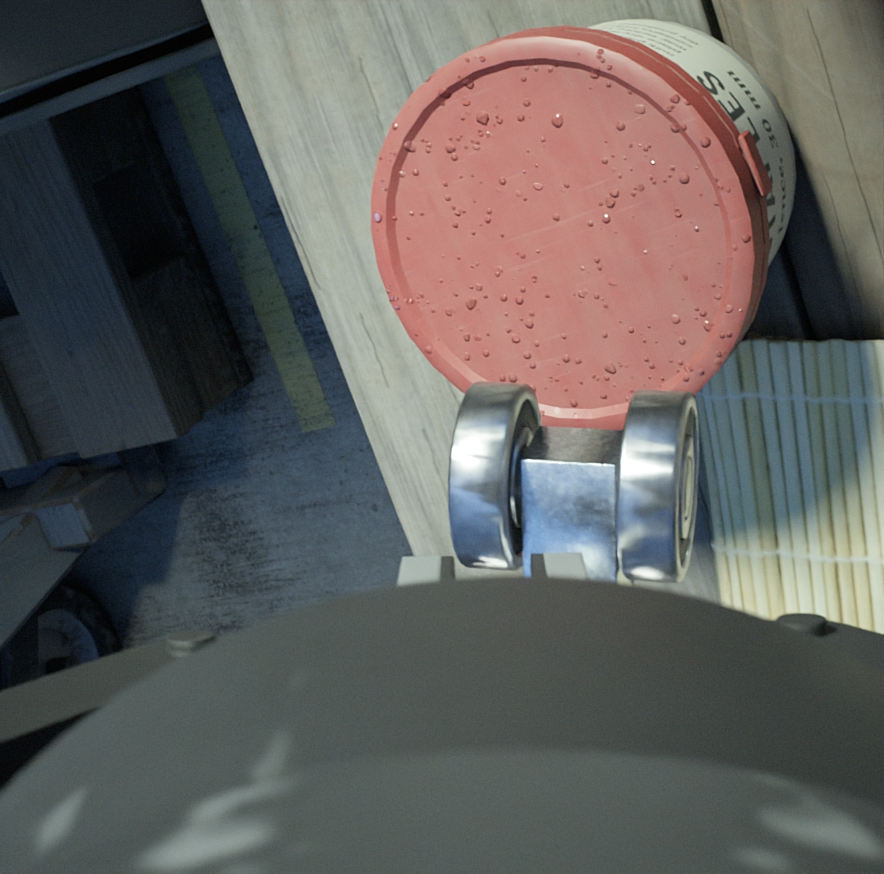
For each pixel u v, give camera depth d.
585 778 0.056
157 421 1.483
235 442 1.643
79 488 1.568
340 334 0.556
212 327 1.560
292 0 0.515
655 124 0.401
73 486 1.586
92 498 1.561
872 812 0.058
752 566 0.509
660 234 0.412
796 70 0.456
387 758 0.059
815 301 0.480
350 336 0.555
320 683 0.071
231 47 0.531
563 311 0.432
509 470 0.259
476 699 0.065
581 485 0.258
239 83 0.535
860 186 0.461
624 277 0.421
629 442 0.251
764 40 0.457
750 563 0.510
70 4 1.006
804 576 0.505
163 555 1.746
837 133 0.458
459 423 0.259
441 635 0.075
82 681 0.161
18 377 1.566
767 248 0.413
